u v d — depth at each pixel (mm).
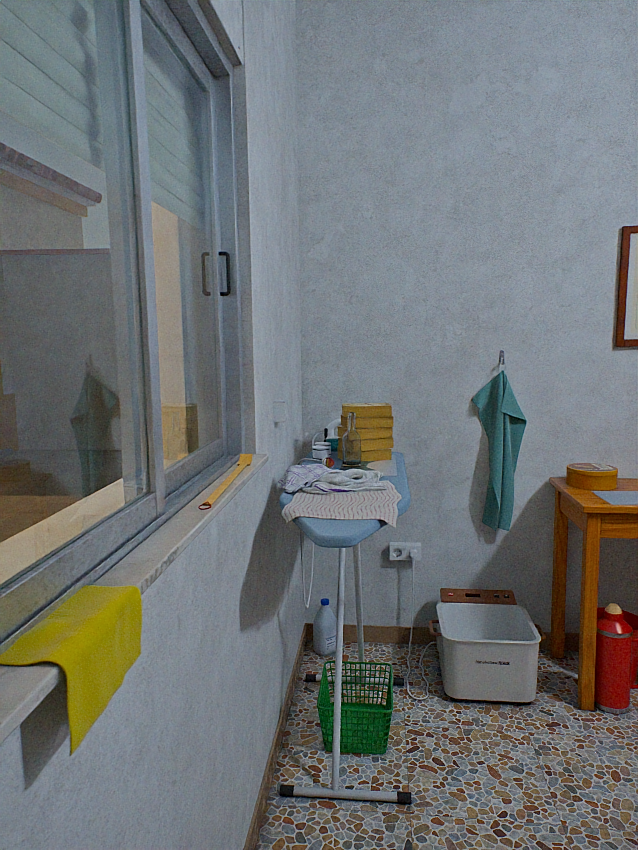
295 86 2534
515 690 2333
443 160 2554
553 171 2522
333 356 2698
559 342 2605
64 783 714
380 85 2540
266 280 1909
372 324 2665
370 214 2607
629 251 2515
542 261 2569
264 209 1878
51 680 613
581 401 2627
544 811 1846
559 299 2583
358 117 2563
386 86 2538
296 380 2571
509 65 2487
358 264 2638
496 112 2513
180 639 1109
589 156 2503
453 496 2729
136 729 916
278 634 2144
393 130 2557
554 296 2583
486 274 2596
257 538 1780
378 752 2086
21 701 568
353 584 2824
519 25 2466
